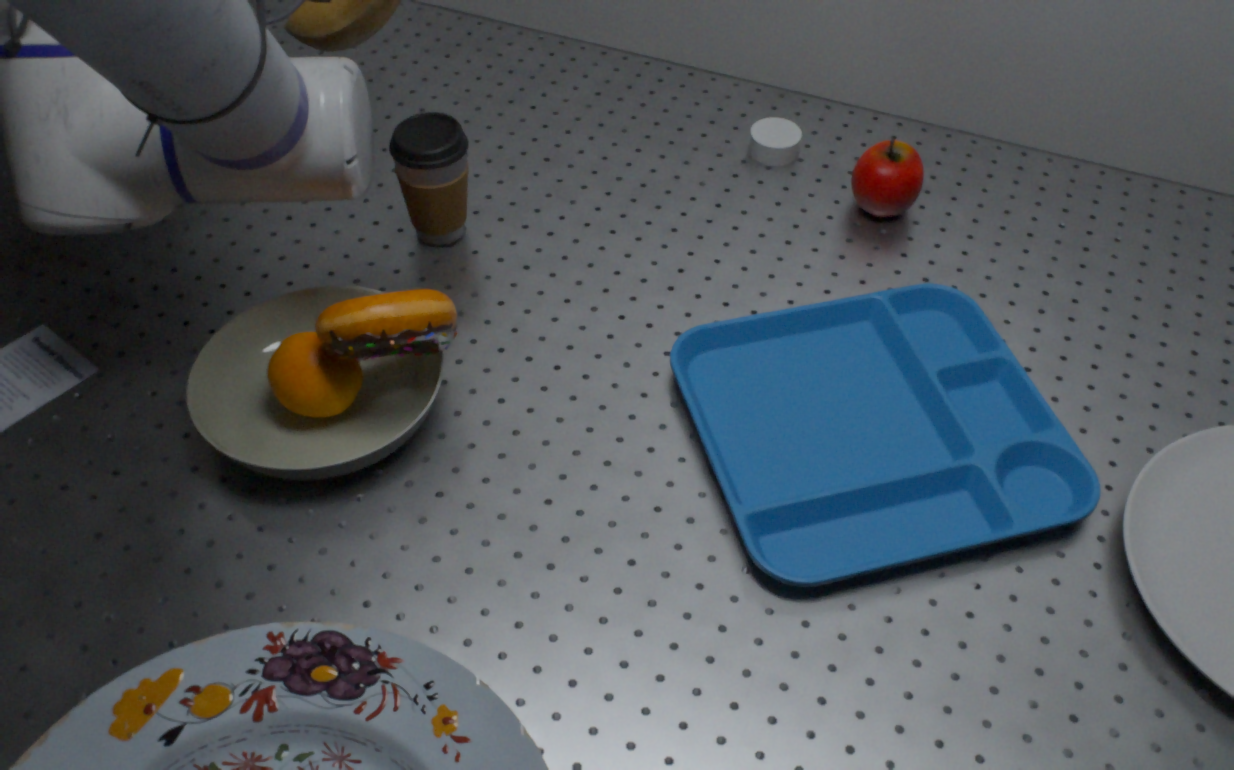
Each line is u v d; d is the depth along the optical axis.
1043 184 1.077
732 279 0.976
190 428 0.849
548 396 0.879
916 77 1.109
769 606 0.757
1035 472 0.837
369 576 0.765
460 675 0.676
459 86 1.165
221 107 0.623
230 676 0.676
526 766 0.639
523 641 0.735
